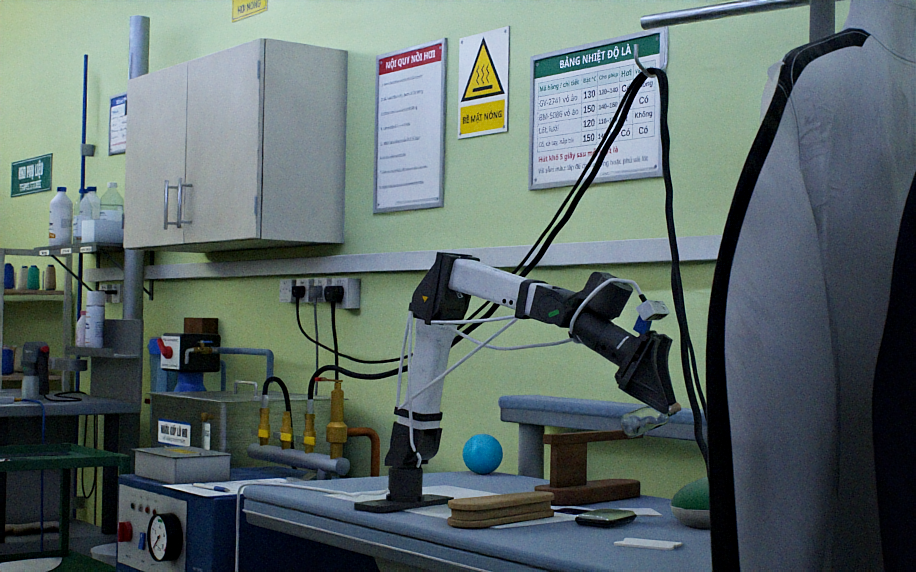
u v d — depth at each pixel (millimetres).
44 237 5845
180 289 4771
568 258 3096
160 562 3052
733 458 1236
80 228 5053
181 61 4819
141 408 5000
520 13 3315
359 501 2535
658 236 2920
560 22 3196
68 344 5515
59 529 4298
